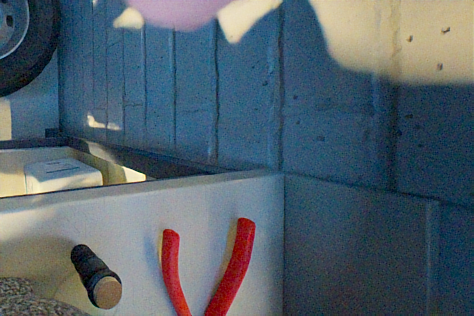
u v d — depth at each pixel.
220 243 0.273
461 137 0.196
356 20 0.249
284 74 0.308
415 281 0.207
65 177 0.631
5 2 1.069
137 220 0.244
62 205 0.223
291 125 0.303
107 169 0.751
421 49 0.212
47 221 0.219
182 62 0.462
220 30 0.388
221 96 0.390
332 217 0.256
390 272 0.220
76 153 0.872
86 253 0.211
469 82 0.192
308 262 0.276
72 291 0.227
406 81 0.220
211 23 0.403
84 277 0.188
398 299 0.216
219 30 0.390
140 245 0.245
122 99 0.660
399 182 0.226
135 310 0.246
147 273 0.248
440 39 0.204
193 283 0.264
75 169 0.683
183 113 0.464
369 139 0.242
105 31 0.736
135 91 0.604
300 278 0.283
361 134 0.247
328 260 0.260
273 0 0.318
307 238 0.276
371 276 0.231
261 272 0.291
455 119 0.198
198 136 0.433
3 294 0.187
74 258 0.216
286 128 0.308
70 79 1.029
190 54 0.444
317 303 0.269
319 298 0.267
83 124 0.915
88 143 0.717
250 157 0.350
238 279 0.256
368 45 0.241
